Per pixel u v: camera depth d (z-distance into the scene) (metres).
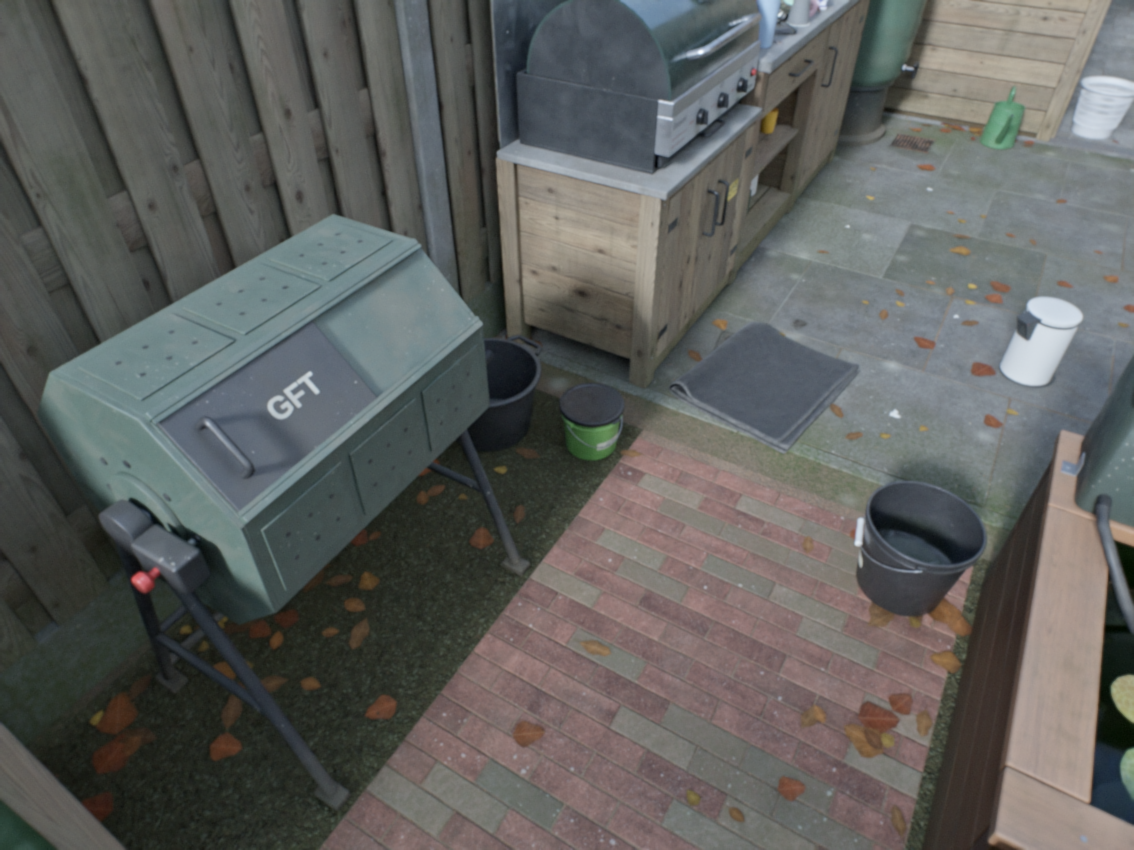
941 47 4.501
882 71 4.172
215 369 1.211
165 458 1.165
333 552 1.404
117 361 1.234
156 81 1.564
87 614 1.820
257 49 1.702
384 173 2.189
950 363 2.881
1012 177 4.117
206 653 1.971
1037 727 1.241
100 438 1.271
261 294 1.384
